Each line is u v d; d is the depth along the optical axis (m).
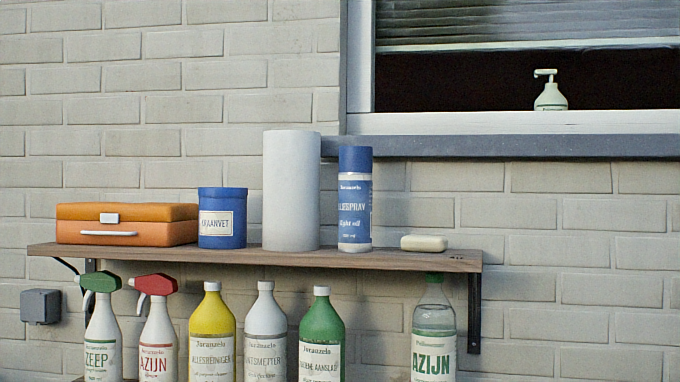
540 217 1.308
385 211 1.374
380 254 1.214
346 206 1.238
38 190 1.557
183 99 1.470
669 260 1.256
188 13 1.465
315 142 1.271
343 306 1.396
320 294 1.274
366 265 1.177
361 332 1.392
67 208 1.340
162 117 1.482
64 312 1.547
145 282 1.373
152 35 1.485
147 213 1.305
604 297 1.283
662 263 1.258
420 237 1.247
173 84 1.475
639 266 1.268
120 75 1.503
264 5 1.426
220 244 1.278
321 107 1.401
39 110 1.552
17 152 1.565
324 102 1.400
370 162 1.247
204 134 1.460
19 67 1.564
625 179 1.271
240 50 1.441
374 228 1.383
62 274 1.544
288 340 1.424
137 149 1.496
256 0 1.430
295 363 1.424
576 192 1.292
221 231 1.277
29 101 1.558
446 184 1.347
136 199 1.499
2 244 1.578
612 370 1.281
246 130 1.439
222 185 1.454
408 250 1.255
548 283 1.305
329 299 1.405
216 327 1.304
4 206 1.576
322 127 1.403
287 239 1.248
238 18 1.439
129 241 1.313
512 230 1.322
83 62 1.526
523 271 1.317
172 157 1.481
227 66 1.447
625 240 1.273
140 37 1.492
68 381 1.544
